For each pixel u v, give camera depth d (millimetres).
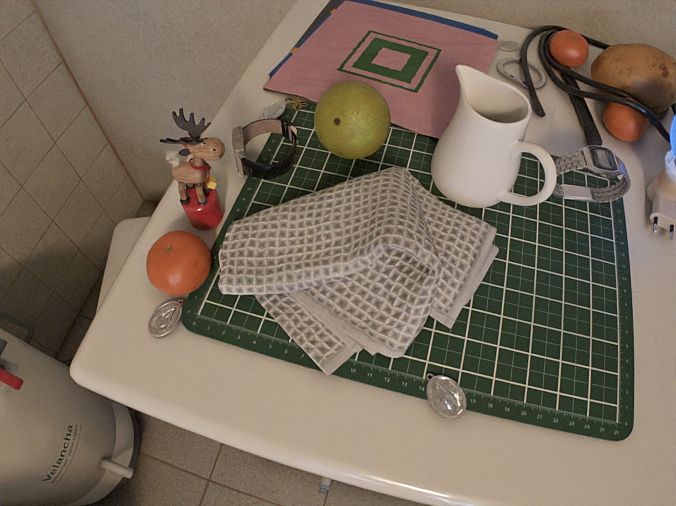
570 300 323
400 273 302
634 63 399
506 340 308
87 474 795
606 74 425
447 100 443
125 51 883
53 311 1132
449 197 370
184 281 308
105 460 840
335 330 302
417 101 442
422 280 285
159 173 1295
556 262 341
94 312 1251
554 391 287
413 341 309
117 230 997
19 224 947
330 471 271
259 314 321
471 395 288
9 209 906
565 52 466
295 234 325
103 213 1266
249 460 1040
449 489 260
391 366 300
